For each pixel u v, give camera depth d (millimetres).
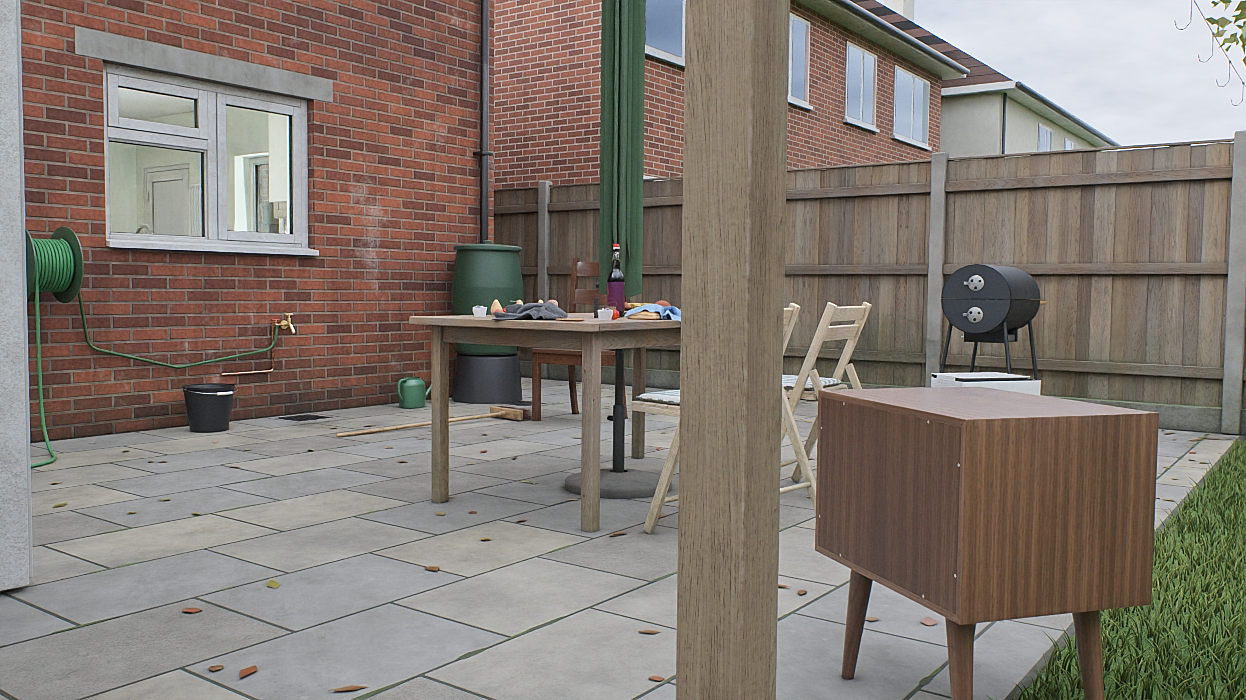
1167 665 2273
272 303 6532
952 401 2021
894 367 7527
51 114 5390
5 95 2693
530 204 9590
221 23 6160
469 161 7906
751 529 1019
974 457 1743
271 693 2108
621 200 4204
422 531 3526
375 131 7147
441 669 2250
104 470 4611
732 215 999
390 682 2173
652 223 8766
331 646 2387
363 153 7070
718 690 1031
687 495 1044
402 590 2833
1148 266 6456
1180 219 6370
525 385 8866
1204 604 2665
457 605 2704
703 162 1016
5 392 2726
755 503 1023
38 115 5338
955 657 1840
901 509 1923
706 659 1038
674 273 8608
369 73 7083
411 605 2700
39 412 5406
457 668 2257
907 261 7436
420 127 7484
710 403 1023
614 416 4299
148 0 5788
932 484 1828
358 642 2416
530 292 9634
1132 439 1846
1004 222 7009
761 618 1044
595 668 2266
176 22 5929
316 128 6747
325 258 6850
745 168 988
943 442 1796
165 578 2923
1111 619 2649
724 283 1007
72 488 4197
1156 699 2118
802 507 3981
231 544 3318
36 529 3490
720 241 1008
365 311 7144
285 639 2431
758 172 999
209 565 3064
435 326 3952
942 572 1801
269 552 3223
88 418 5616
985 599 1767
